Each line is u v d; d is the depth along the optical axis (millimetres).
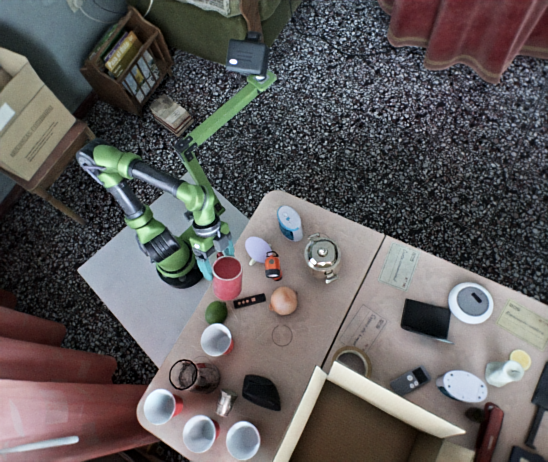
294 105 2346
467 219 1963
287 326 1143
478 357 1052
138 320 1356
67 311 2052
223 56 2326
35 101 1674
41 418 978
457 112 2189
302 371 1094
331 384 1069
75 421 1114
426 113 2211
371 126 2226
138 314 1364
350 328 1118
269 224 1269
